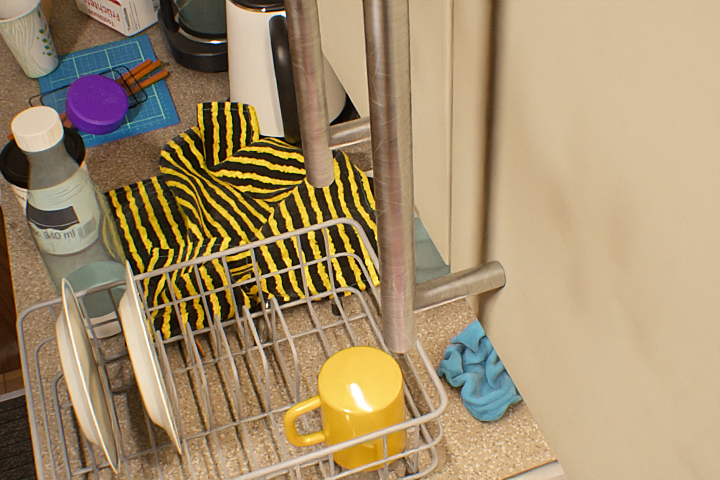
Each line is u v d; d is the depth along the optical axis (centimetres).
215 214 120.0
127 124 135.9
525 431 97.9
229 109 126.9
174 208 120.5
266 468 82.3
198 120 126.6
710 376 21.9
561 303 29.4
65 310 84.1
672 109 20.4
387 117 26.9
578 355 29.3
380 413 87.3
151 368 83.5
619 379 26.9
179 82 142.7
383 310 33.2
